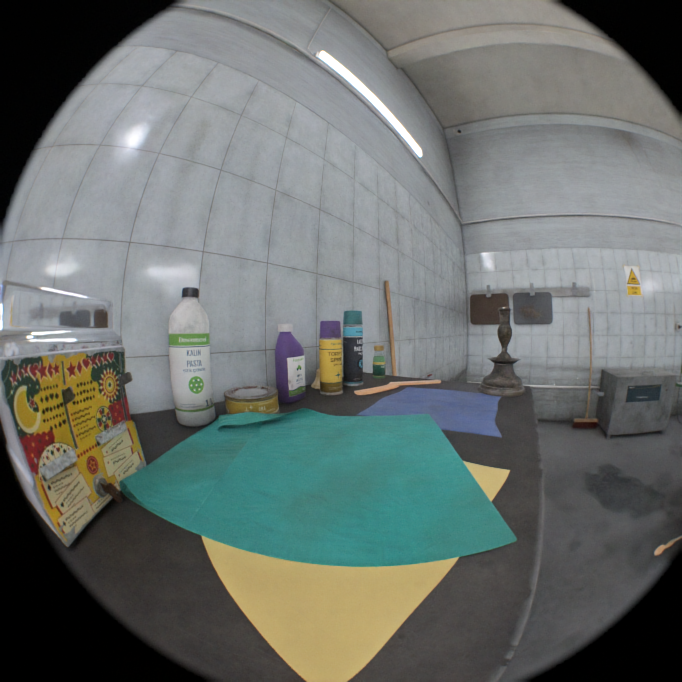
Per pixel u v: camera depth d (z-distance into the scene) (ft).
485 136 7.786
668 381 2.878
